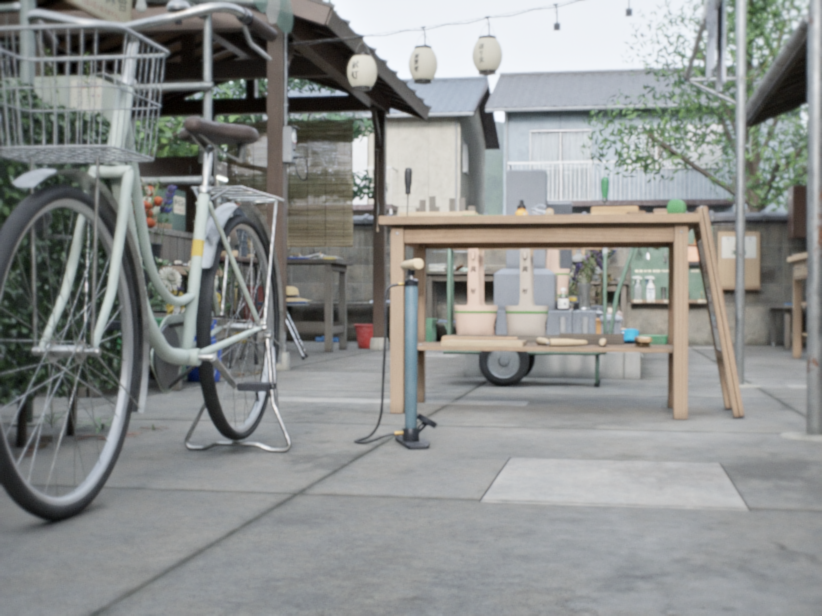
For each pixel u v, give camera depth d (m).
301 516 2.380
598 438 3.775
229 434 3.307
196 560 1.971
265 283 3.687
